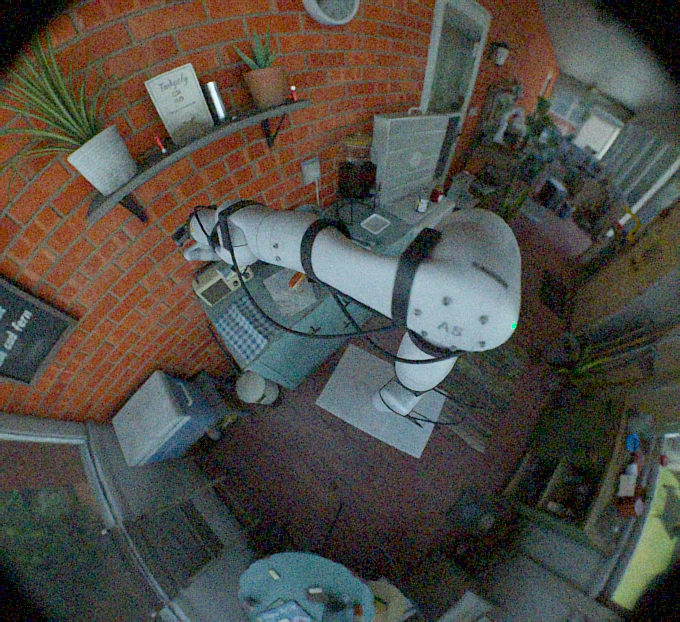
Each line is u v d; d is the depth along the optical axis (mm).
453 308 121
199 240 354
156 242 577
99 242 411
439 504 1104
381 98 739
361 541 1030
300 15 286
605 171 2411
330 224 187
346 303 998
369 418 742
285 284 882
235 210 236
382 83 667
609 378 1001
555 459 861
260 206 255
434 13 397
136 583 283
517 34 637
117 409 807
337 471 1266
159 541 502
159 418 742
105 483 525
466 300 113
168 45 193
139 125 302
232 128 389
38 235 241
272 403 1445
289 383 1292
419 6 353
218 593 501
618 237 1160
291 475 1260
